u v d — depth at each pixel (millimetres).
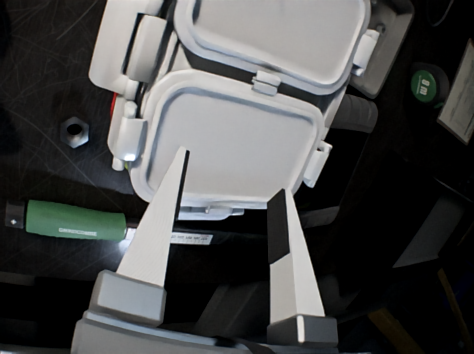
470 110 686
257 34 153
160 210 98
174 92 150
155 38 135
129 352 54
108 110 301
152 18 129
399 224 564
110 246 388
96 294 70
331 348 98
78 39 250
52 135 283
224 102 166
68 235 312
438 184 508
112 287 73
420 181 541
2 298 518
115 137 160
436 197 513
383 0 377
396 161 594
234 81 160
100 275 74
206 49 144
